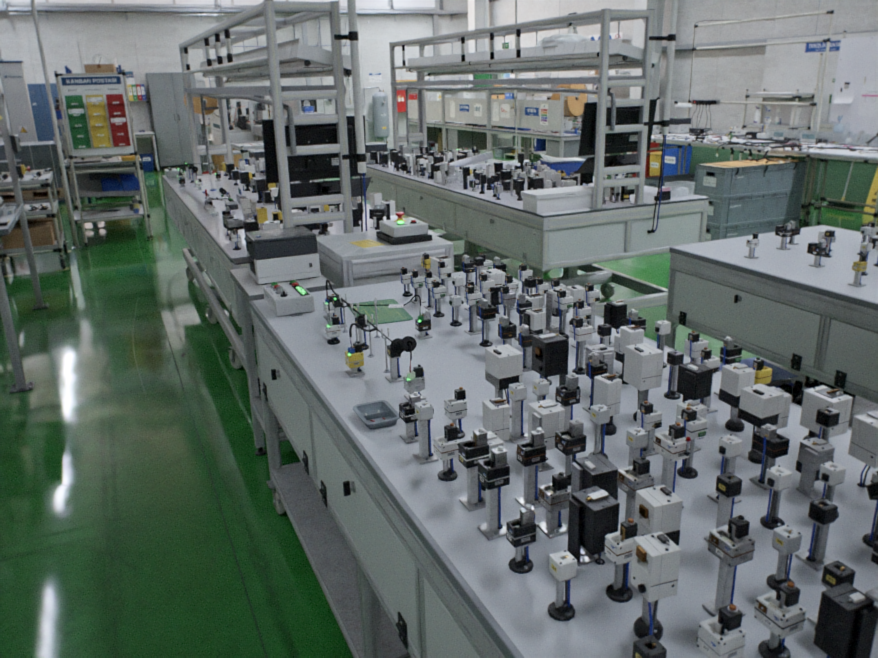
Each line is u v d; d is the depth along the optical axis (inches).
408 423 65.27
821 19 374.38
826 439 57.58
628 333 74.33
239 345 169.76
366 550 68.88
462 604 48.07
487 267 116.69
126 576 105.08
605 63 166.16
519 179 196.53
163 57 606.20
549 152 429.63
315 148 137.63
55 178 455.81
